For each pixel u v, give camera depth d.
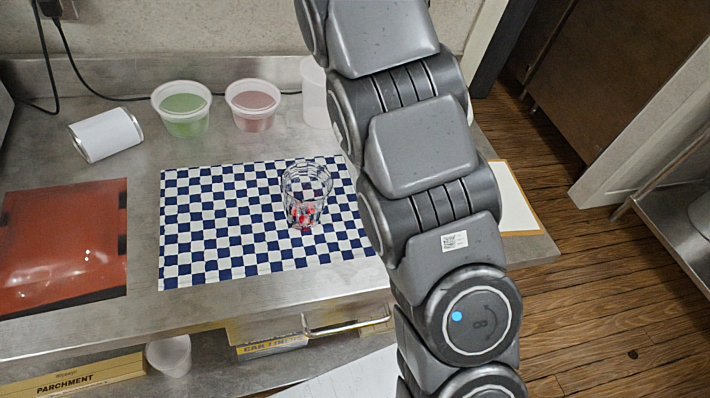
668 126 1.777
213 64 0.942
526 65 2.597
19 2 0.768
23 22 0.797
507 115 2.694
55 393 1.116
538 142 2.566
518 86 2.941
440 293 0.195
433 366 0.206
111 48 0.882
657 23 1.803
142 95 0.954
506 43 2.435
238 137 0.919
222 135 0.915
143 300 0.658
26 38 0.821
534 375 1.616
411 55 0.189
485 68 2.553
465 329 0.197
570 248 2.061
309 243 0.774
